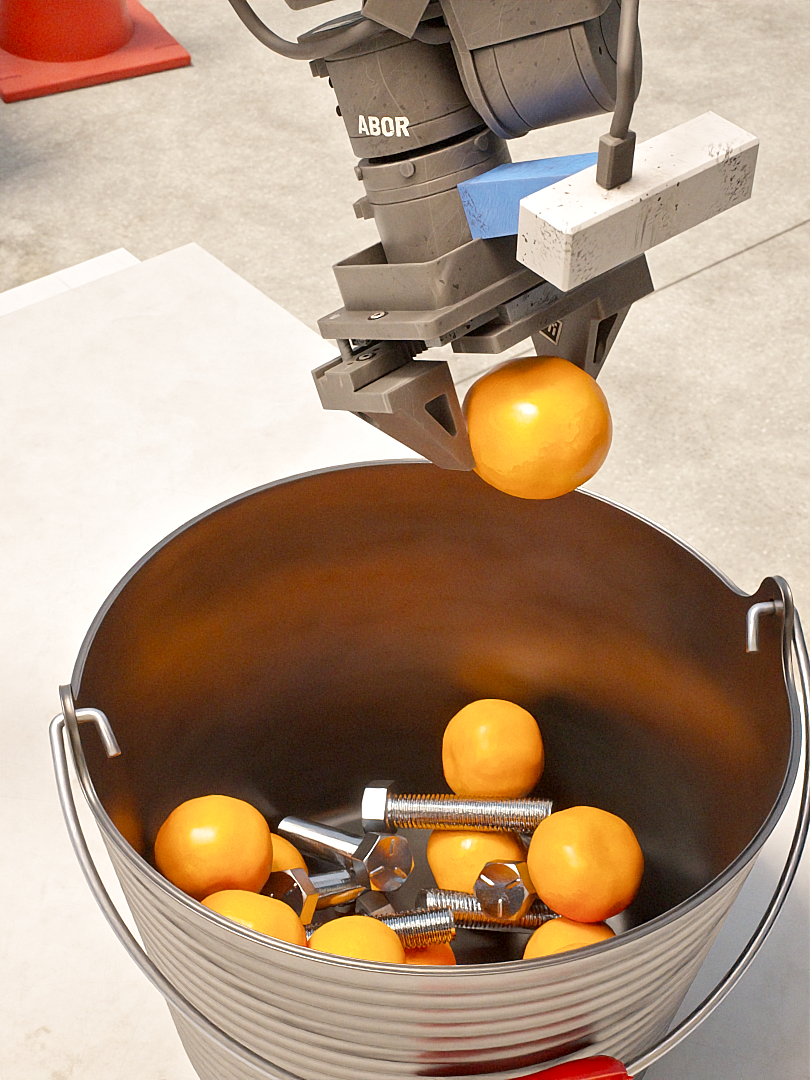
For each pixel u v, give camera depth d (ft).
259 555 3.278
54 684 3.904
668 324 9.898
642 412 9.308
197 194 10.758
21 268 10.123
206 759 3.358
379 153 2.331
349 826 3.618
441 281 2.300
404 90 2.285
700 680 3.189
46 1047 3.245
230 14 12.511
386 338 2.349
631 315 9.952
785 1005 3.355
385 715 3.550
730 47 12.354
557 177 2.153
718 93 11.866
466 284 2.323
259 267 10.200
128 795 3.087
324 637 3.423
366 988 2.520
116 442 4.523
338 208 10.687
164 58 11.838
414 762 3.613
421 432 2.404
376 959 2.950
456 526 3.352
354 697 3.513
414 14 2.182
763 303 10.075
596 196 2.056
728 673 3.121
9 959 3.381
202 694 3.298
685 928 2.631
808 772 2.903
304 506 3.279
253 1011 2.696
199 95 11.651
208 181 10.871
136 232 10.431
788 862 2.863
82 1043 3.253
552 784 3.550
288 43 2.329
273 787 3.523
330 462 4.489
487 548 3.364
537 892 3.227
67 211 10.577
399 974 2.472
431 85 2.286
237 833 3.108
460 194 2.329
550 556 3.336
